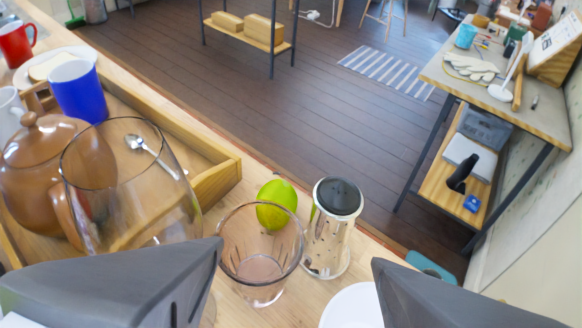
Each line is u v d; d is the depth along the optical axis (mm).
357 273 358
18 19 880
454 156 1601
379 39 3327
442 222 1571
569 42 1045
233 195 425
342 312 292
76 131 308
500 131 1639
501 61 1305
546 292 658
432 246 1458
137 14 3305
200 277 70
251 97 2250
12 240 309
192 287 64
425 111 2340
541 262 763
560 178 876
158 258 64
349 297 281
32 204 267
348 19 3707
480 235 1311
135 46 2710
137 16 3259
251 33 2471
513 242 1029
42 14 883
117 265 55
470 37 1294
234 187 436
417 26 3824
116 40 2784
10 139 278
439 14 4393
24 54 625
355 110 2254
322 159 1836
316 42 3091
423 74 1096
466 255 1433
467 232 1535
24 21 837
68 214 255
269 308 320
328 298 334
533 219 950
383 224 1530
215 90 2275
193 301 68
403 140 2046
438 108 2394
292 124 2059
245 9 3635
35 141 273
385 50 3120
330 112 2204
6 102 399
